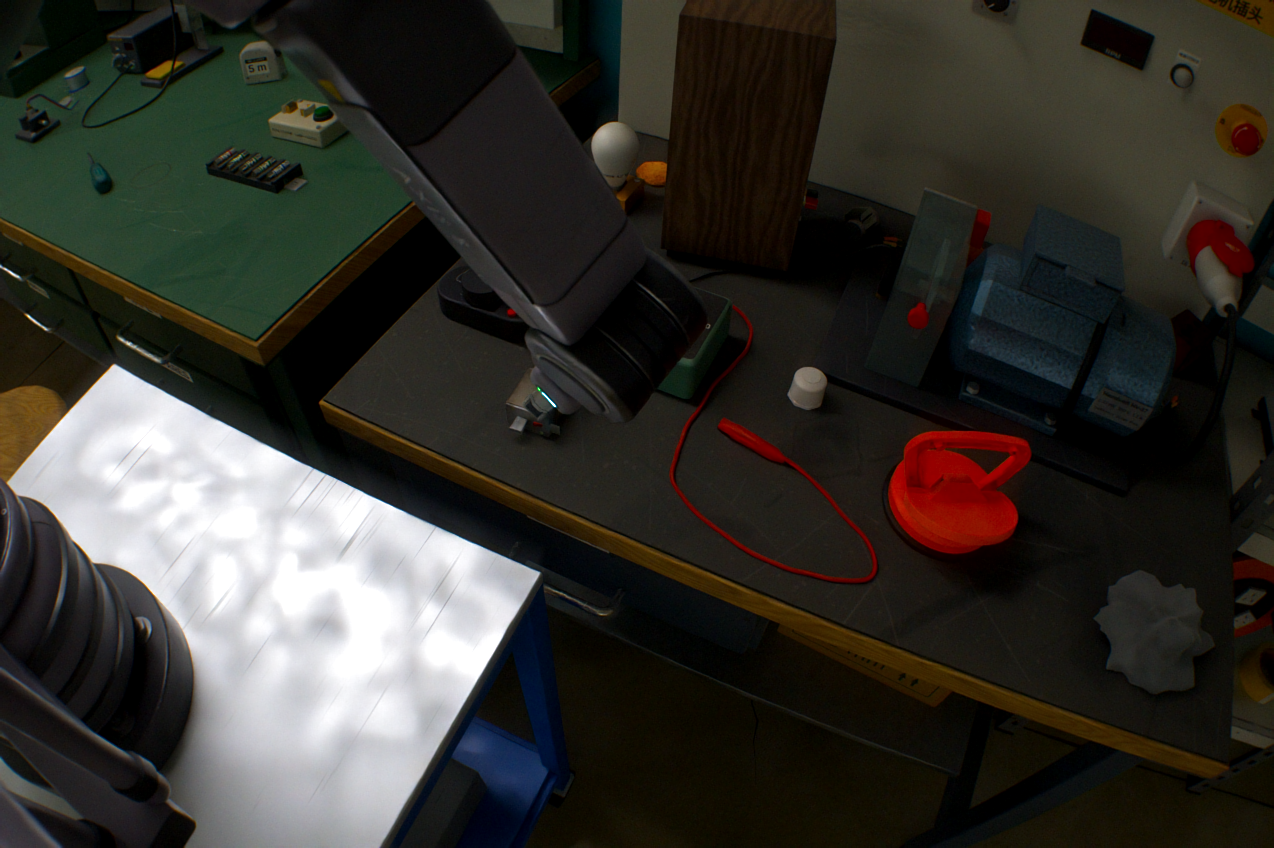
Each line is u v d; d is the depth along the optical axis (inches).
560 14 42.29
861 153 37.41
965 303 27.37
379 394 28.73
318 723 20.35
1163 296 34.16
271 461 26.38
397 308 41.06
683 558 24.78
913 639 23.09
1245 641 43.14
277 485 25.72
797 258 35.44
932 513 24.13
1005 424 28.63
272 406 34.54
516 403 27.22
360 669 21.59
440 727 20.65
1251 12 22.40
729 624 28.17
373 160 36.31
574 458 27.20
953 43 30.98
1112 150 30.58
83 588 16.49
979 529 23.39
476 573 24.02
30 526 14.98
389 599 23.20
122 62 45.42
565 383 12.22
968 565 24.92
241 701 20.48
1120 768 25.25
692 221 32.73
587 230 10.20
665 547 25.01
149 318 33.53
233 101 41.50
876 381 29.76
